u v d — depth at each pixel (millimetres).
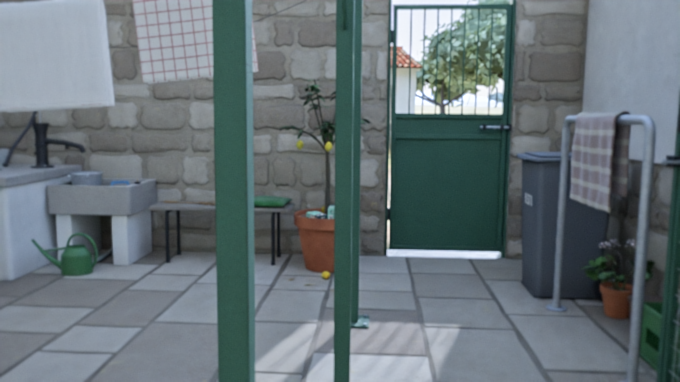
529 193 3801
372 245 4833
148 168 4884
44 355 2780
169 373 2598
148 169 4885
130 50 4780
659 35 3358
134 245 4543
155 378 2548
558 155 3600
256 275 4206
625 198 3793
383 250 4846
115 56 4787
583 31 4529
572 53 4548
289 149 4783
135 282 4020
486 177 4743
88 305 3514
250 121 1055
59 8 2237
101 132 4884
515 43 4574
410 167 4774
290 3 4652
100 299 3630
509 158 4687
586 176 2965
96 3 2227
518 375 2607
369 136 4733
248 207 1049
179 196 4897
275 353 2826
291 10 4644
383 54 4642
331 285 3978
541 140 4642
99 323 3214
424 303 3604
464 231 4808
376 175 4774
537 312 3458
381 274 4261
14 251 4040
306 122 4759
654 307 2811
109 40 4771
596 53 4315
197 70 2229
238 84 1015
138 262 4549
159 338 3004
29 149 4944
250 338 1085
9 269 4009
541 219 3631
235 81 1015
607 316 3394
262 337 3029
